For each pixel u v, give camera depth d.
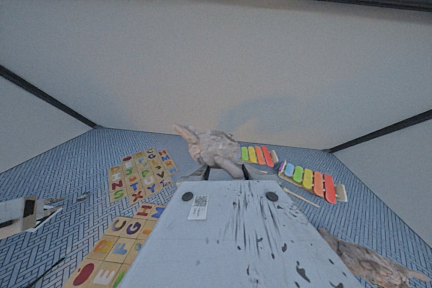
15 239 0.264
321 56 0.250
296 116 0.429
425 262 0.292
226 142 0.110
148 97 0.410
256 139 0.622
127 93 0.402
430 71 0.256
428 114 0.349
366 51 0.235
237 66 0.285
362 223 0.356
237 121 0.491
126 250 0.261
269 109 0.409
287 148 0.645
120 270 0.236
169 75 0.324
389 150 0.430
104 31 0.245
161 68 0.308
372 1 0.170
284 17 0.202
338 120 0.427
